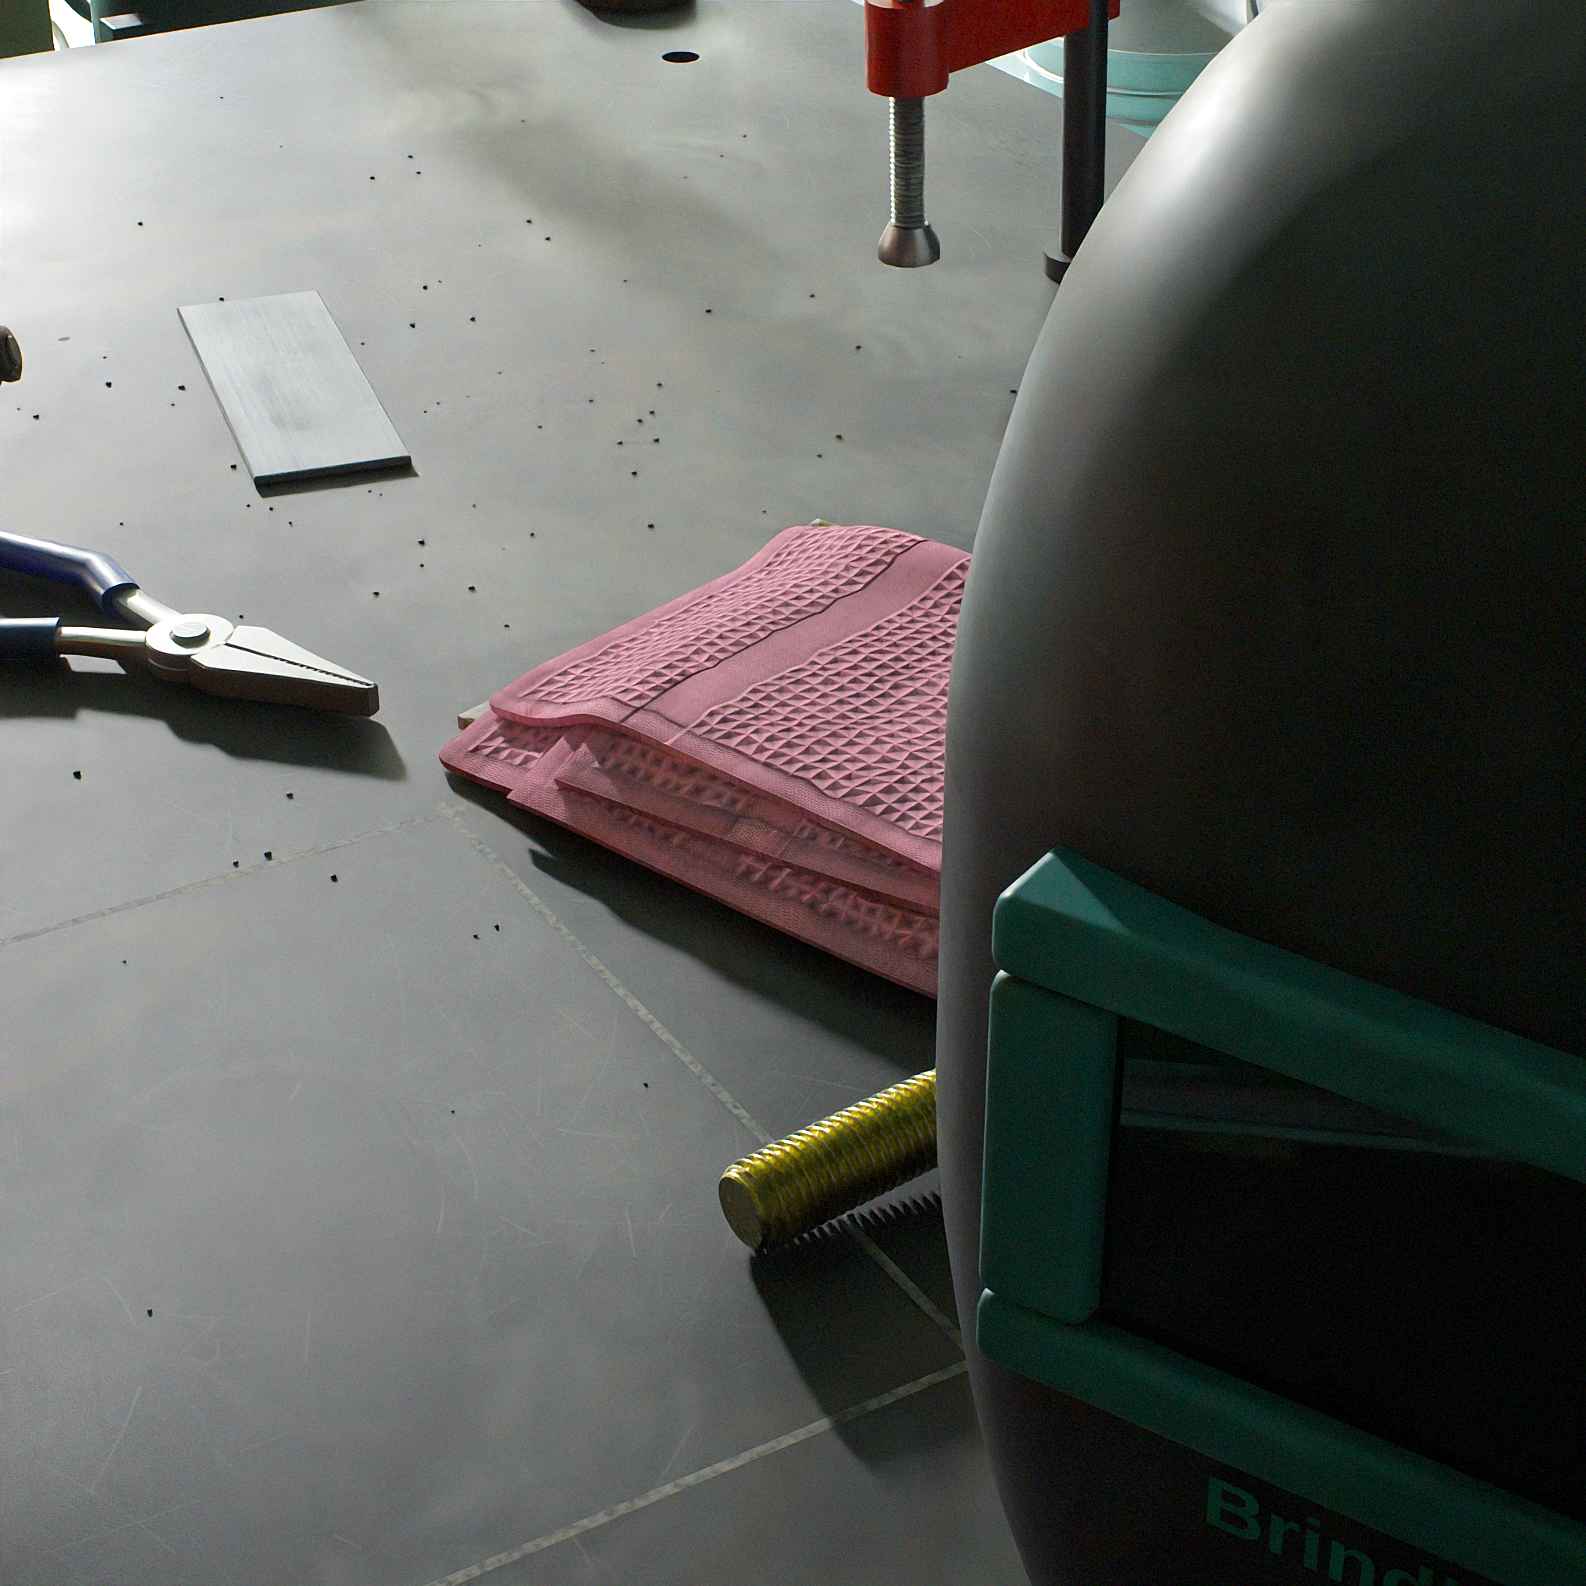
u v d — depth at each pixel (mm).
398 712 821
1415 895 354
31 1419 582
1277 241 371
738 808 741
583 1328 605
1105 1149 389
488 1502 563
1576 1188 644
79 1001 703
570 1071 679
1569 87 367
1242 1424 391
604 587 885
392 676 839
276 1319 607
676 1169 649
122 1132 660
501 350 1040
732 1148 655
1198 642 367
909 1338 602
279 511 929
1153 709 372
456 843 763
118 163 1205
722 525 921
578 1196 641
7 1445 576
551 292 1086
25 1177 646
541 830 768
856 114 1259
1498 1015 352
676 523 922
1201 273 377
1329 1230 606
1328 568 355
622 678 787
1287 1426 388
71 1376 592
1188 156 392
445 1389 589
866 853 720
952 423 987
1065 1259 396
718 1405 585
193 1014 698
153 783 788
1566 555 340
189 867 753
